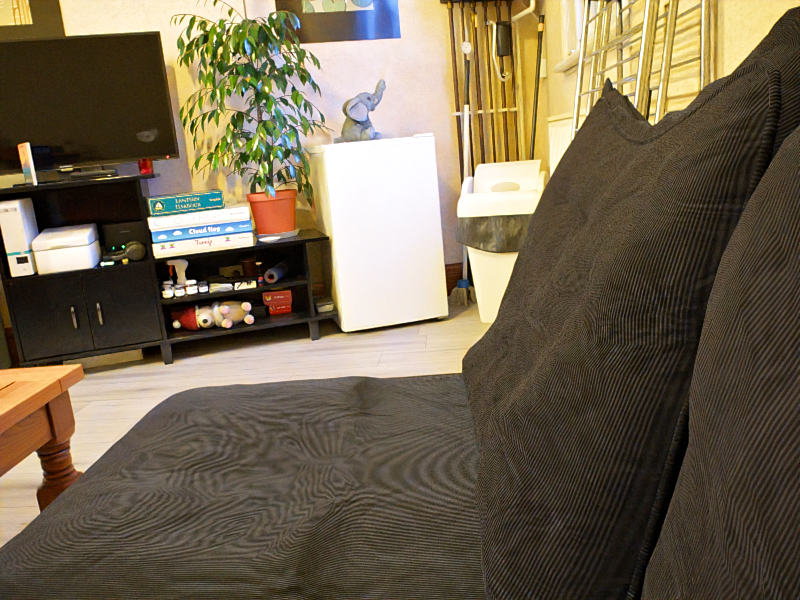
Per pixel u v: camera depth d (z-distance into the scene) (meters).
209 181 3.233
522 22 3.509
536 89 3.353
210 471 0.910
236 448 0.965
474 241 2.934
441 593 0.626
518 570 0.540
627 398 0.487
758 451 0.245
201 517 0.784
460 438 0.950
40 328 2.717
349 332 3.110
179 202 2.767
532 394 0.592
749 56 0.492
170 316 3.223
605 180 0.761
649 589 0.333
